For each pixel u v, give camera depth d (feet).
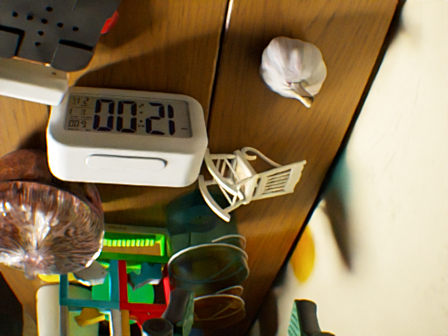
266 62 1.106
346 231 1.588
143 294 1.852
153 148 1.066
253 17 1.100
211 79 1.237
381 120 1.340
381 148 1.345
